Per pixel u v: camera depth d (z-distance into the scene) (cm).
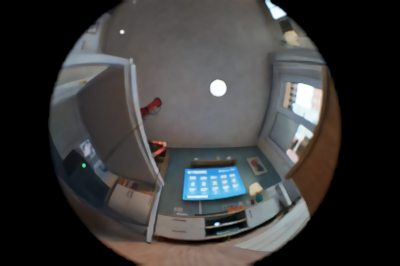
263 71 159.3
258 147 257.6
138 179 93.1
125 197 85.8
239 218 73.6
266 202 69.9
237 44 131.6
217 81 180.4
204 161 197.9
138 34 104.5
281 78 127.1
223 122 235.9
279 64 108.4
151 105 74.1
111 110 47.1
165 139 262.0
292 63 63.5
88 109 43.3
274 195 87.5
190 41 135.2
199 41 135.3
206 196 126.2
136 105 47.5
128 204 76.7
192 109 218.5
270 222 40.2
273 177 142.3
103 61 15.3
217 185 146.1
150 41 125.2
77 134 45.2
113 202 66.5
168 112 221.3
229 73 173.5
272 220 43.1
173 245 31.6
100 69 71.9
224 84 183.6
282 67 103.8
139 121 52.6
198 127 242.9
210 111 221.1
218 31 116.6
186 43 137.8
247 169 183.9
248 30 99.1
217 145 271.8
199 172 176.7
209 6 62.3
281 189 74.3
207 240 53.8
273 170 161.4
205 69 171.4
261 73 163.2
